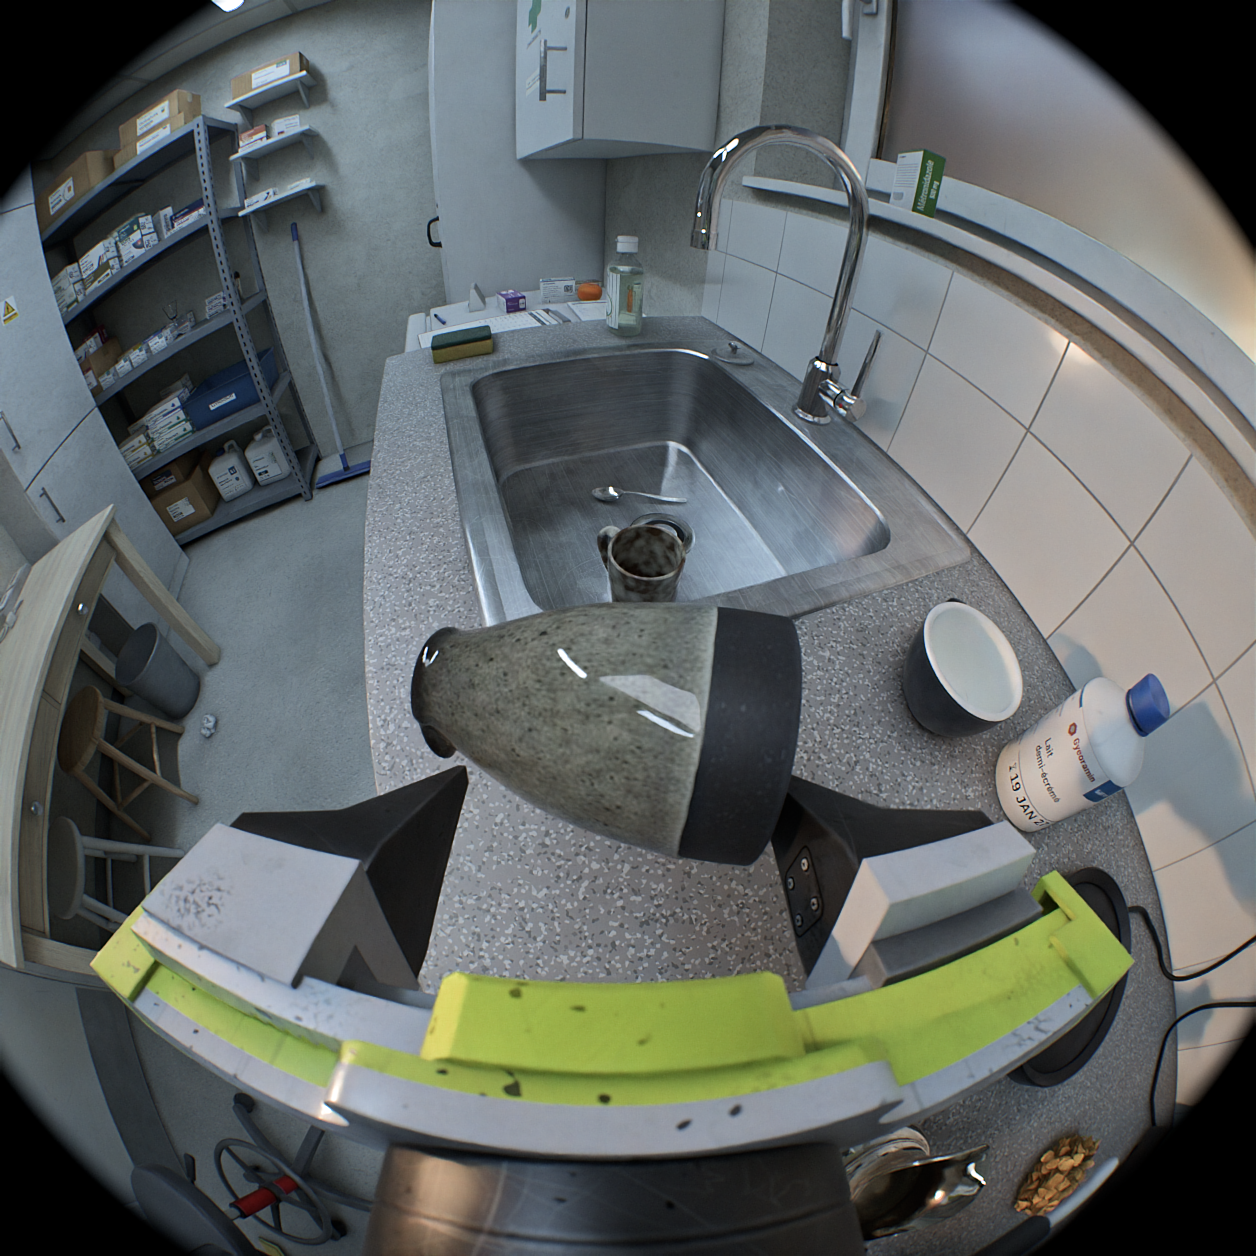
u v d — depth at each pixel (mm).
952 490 405
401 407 510
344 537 1659
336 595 1488
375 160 946
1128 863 186
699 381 645
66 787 690
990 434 328
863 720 283
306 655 1341
